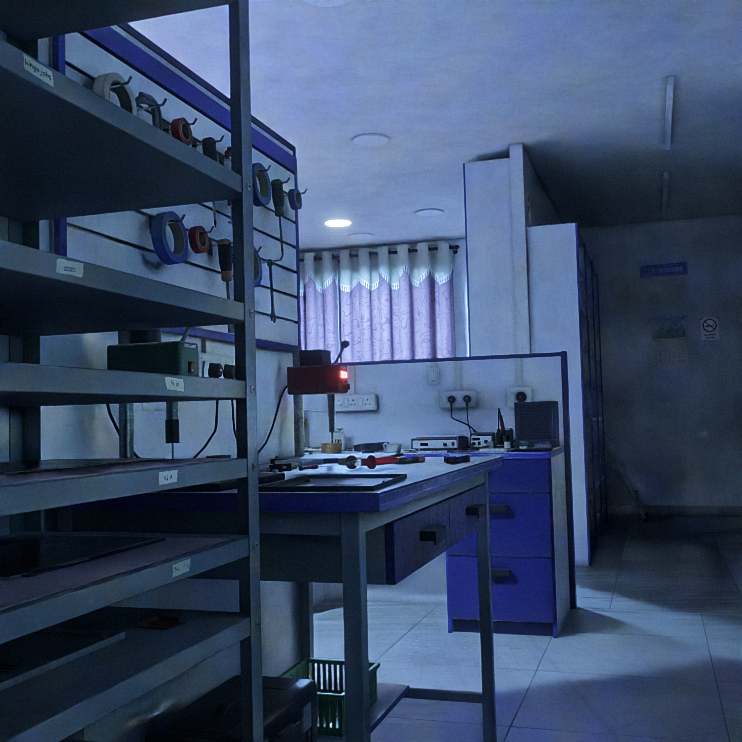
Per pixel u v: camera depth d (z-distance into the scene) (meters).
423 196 6.849
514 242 5.553
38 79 0.936
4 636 0.854
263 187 2.408
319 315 8.806
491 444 3.992
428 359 4.474
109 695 1.011
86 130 1.081
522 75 4.458
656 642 3.560
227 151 2.207
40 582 1.008
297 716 1.881
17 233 1.547
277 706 1.817
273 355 2.575
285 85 4.509
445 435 4.323
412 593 4.448
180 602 2.022
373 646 3.612
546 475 3.689
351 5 3.656
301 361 2.532
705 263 7.817
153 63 1.964
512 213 5.565
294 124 5.106
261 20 3.771
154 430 1.947
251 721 1.389
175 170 1.262
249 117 1.430
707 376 7.773
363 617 1.430
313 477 1.766
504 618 3.716
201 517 1.520
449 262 8.354
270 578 1.692
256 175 2.335
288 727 1.822
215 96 2.292
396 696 2.439
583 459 5.409
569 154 5.839
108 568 1.095
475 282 5.739
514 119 5.119
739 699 2.834
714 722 2.632
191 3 1.446
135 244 1.872
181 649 1.178
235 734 1.659
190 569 1.196
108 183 1.320
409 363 4.503
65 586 0.979
